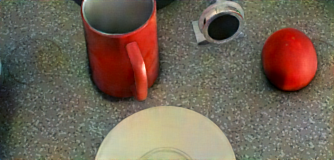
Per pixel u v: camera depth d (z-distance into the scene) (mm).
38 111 861
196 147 812
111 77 842
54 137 839
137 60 794
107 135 813
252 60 895
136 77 797
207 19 869
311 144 822
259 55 899
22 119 855
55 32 932
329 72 880
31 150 830
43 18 947
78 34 929
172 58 901
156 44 846
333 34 915
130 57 797
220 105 858
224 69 888
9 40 927
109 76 842
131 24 893
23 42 924
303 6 944
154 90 873
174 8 950
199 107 857
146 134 822
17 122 853
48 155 825
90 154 824
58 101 869
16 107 866
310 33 917
